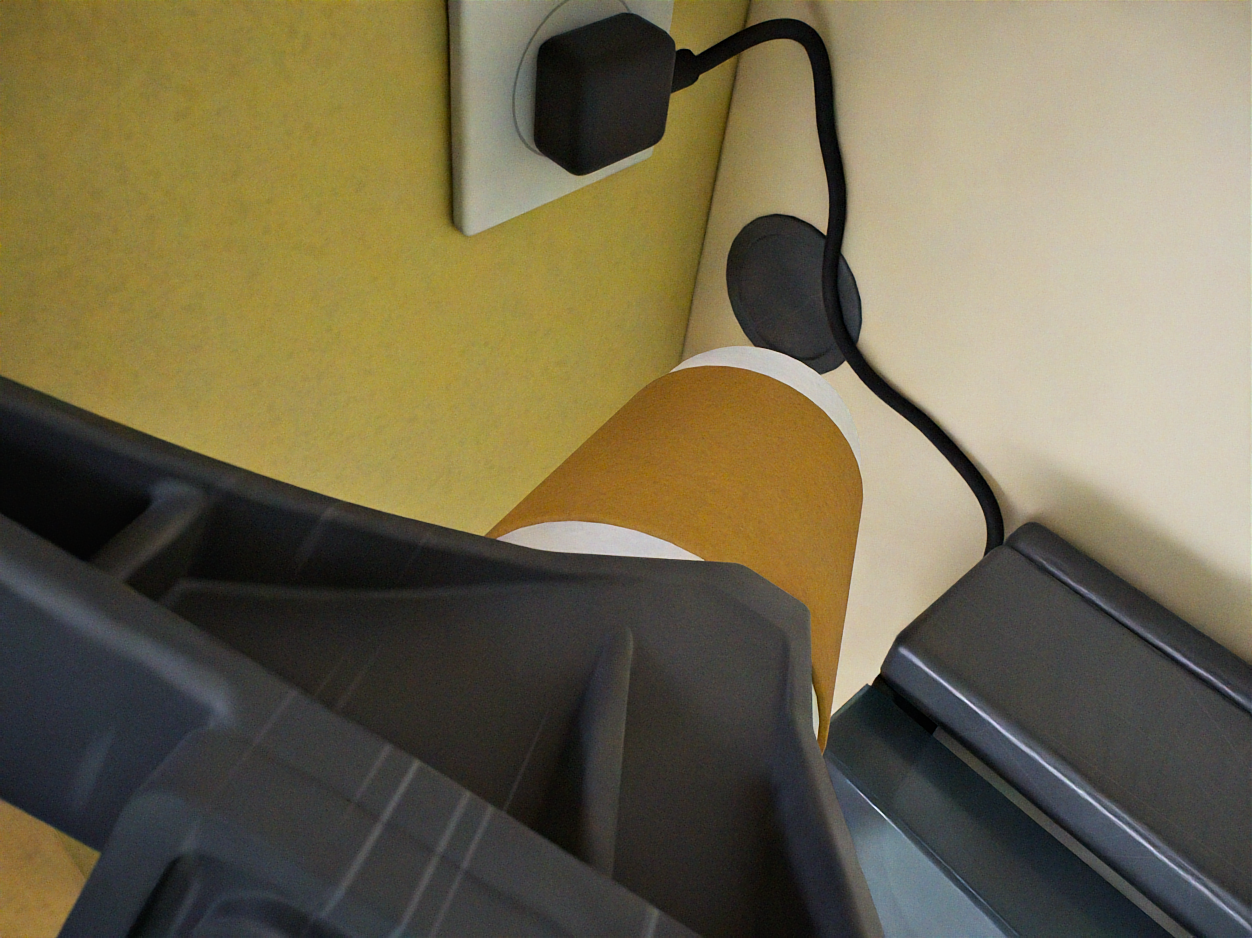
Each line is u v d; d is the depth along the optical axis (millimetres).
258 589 94
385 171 315
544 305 408
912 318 398
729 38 354
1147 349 340
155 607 67
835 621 165
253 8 259
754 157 417
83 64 241
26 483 80
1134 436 357
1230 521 348
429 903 62
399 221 331
